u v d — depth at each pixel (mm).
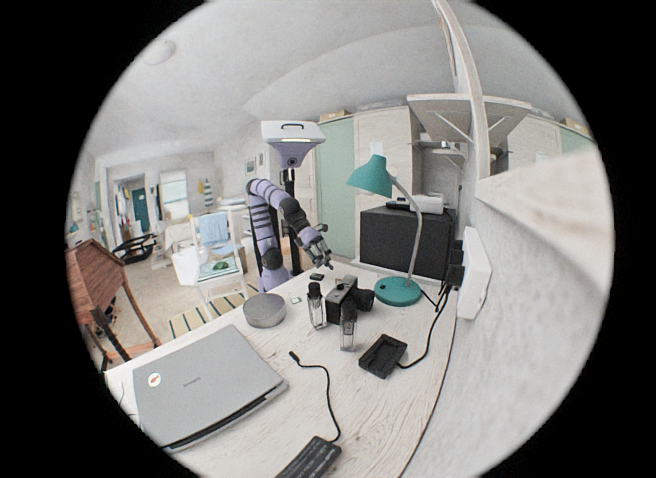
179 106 1361
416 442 133
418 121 1836
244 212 3345
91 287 233
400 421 177
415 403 205
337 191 2315
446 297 290
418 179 1973
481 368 114
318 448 127
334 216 2450
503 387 59
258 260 1035
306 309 482
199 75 960
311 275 644
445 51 776
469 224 579
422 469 64
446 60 870
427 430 148
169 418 96
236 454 100
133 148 1710
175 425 90
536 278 72
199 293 1123
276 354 324
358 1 441
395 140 1681
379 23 673
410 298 477
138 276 1793
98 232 1223
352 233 2359
